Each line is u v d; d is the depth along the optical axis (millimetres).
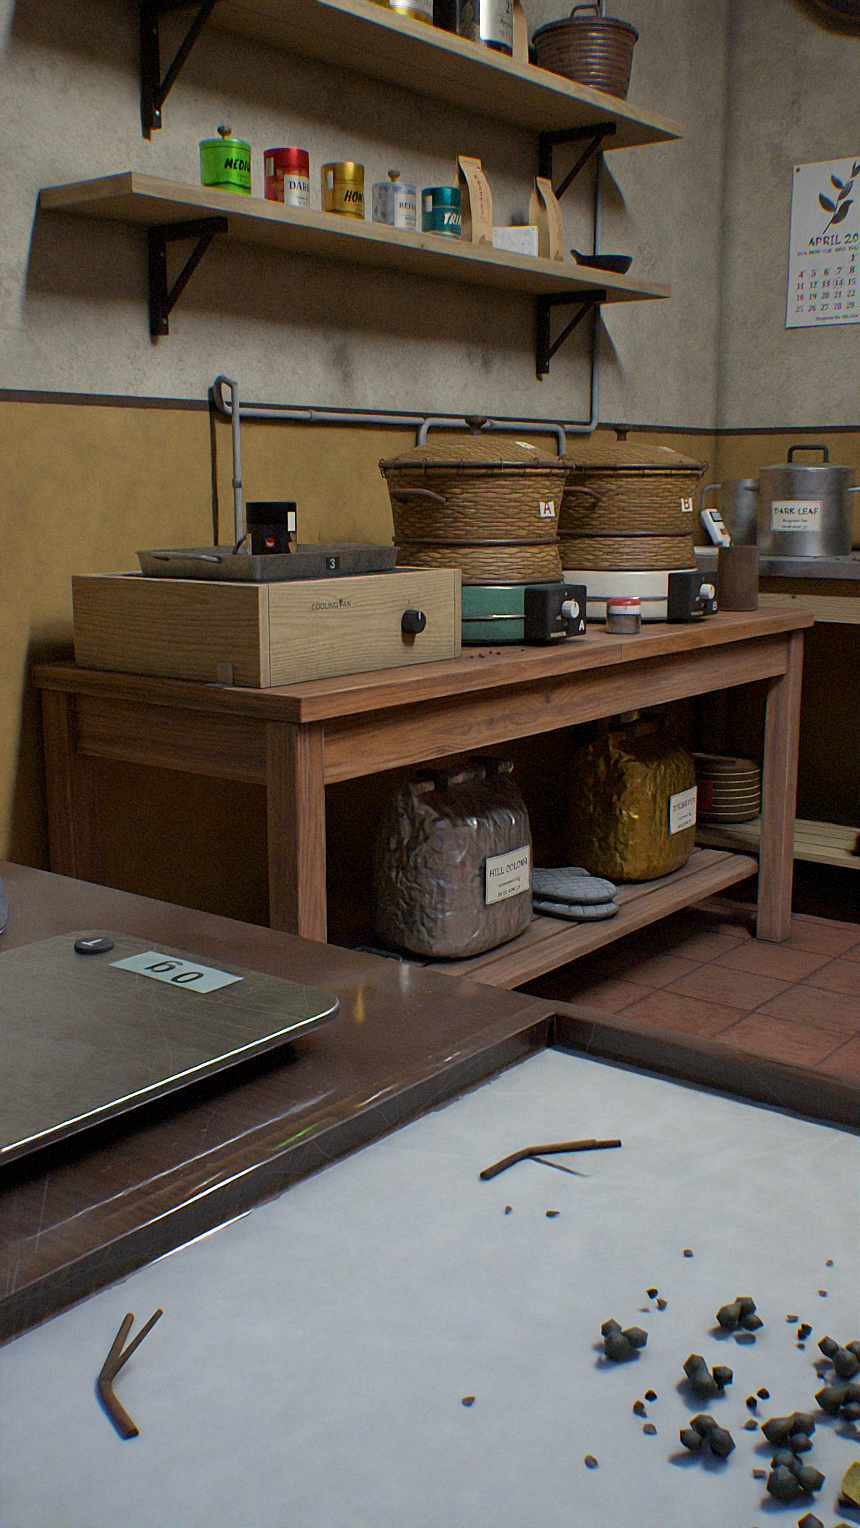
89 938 673
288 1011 587
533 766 3287
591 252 3231
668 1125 502
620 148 3148
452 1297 397
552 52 2857
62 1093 509
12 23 2027
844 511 3233
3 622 2129
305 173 2301
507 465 2313
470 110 2822
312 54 2449
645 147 3356
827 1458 331
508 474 2329
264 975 630
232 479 2386
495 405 3016
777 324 3639
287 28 2308
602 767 2975
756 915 3364
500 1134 496
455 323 2880
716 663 2793
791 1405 350
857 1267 411
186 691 1969
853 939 3187
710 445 3769
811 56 3487
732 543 3516
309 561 2056
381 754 2023
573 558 2766
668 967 3006
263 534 2063
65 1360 369
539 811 3329
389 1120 498
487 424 2966
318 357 2585
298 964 699
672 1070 545
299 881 1904
